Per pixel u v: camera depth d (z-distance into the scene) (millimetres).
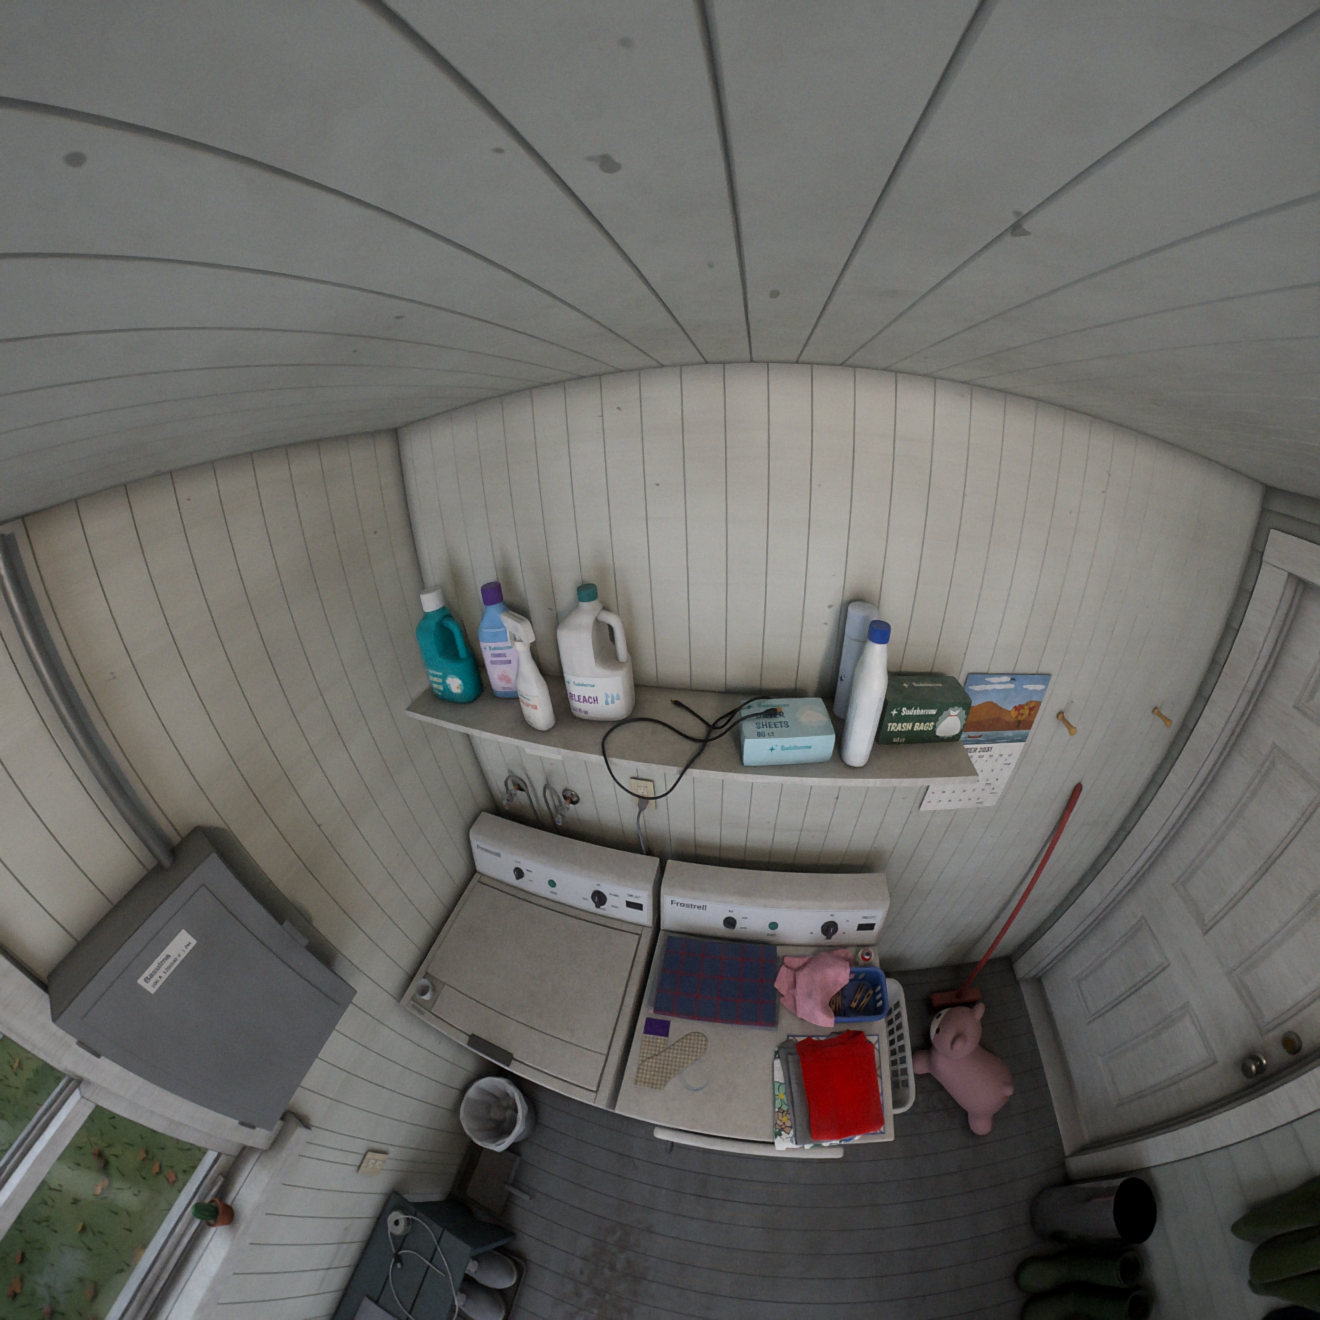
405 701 905
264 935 341
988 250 141
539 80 63
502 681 868
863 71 57
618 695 789
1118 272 99
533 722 780
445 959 820
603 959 893
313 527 602
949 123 67
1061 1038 760
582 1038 688
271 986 318
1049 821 864
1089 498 537
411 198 101
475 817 1183
